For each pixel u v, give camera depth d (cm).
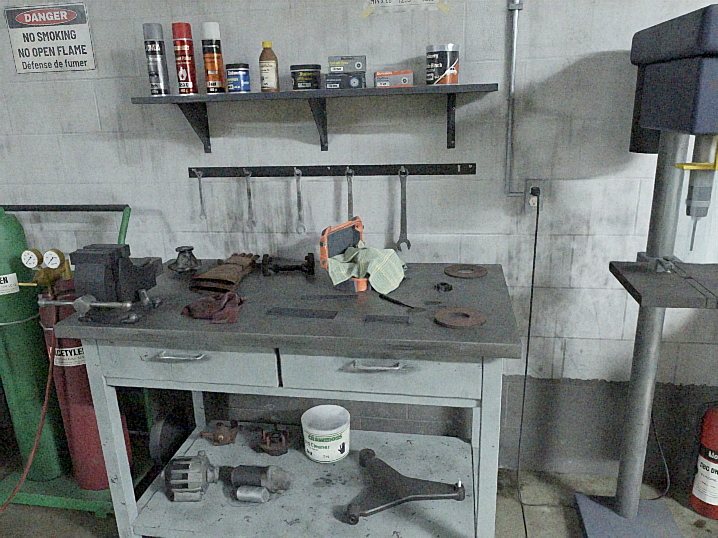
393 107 195.6
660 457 216.9
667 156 158.4
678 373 205.8
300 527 179.5
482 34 183.7
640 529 189.0
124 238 209.3
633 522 192.2
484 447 151.3
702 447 196.3
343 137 201.7
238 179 213.5
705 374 204.2
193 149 213.1
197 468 191.8
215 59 189.5
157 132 213.6
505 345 136.3
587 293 202.9
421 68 190.1
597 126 185.8
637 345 177.5
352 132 200.6
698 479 199.4
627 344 205.9
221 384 161.4
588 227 196.0
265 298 174.0
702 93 126.9
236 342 149.4
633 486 190.0
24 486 223.9
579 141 188.2
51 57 211.9
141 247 229.6
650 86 156.9
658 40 145.7
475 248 205.3
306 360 153.0
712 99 126.9
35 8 207.4
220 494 196.0
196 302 160.5
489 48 184.6
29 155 226.1
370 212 208.2
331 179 207.1
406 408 230.2
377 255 178.7
